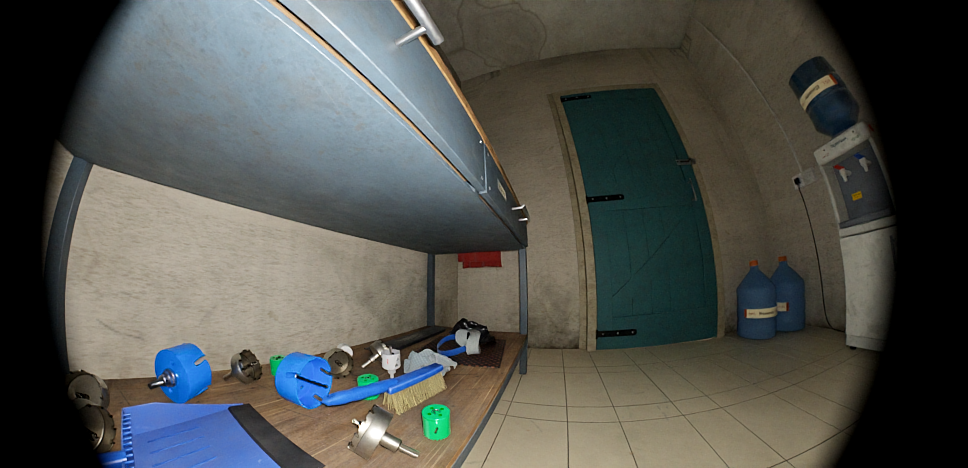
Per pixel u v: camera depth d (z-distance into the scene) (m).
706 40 0.653
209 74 0.063
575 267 1.310
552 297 1.339
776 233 0.579
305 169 0.251
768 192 0.615
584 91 1.391
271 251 0.460
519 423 0.527
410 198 0.394
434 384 0.420
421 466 0.190
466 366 0.582
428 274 1.235
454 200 0.410
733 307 0.748
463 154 0.295
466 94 1.997
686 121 1.033
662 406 0.422
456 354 0.631
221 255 0.320
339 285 0.688
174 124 0.079
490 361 0.611
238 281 0.359
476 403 0.371
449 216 0.512
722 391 0.335
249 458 0.103
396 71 0.150
